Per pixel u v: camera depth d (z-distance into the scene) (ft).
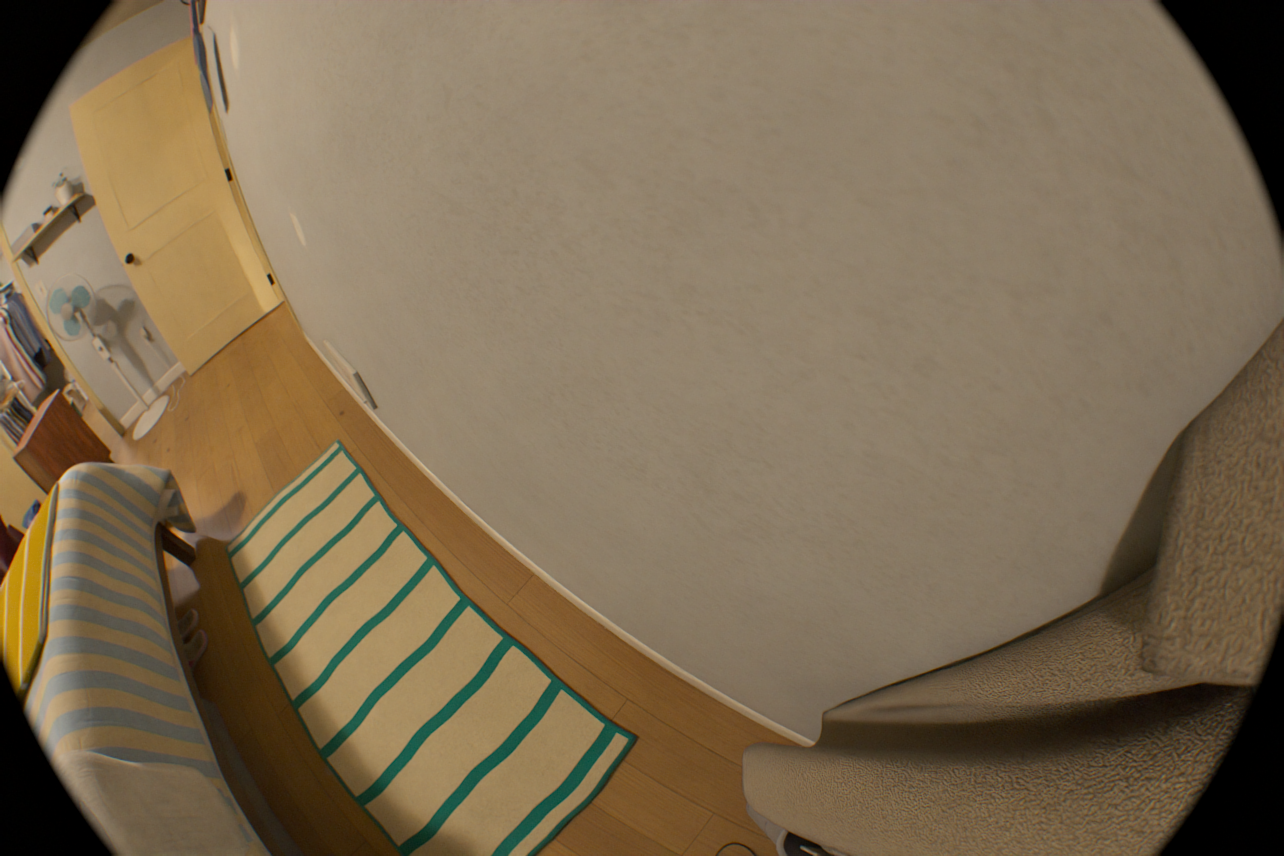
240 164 2.323
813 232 0.395
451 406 1.654
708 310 0.562
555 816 1.868
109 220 1.934
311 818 1.414
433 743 2.134
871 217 0.341
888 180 0.303
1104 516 0.290
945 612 0.613
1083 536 0.327
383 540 3.228
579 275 0.672
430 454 2.855
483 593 3.019
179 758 0.706
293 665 2.280
